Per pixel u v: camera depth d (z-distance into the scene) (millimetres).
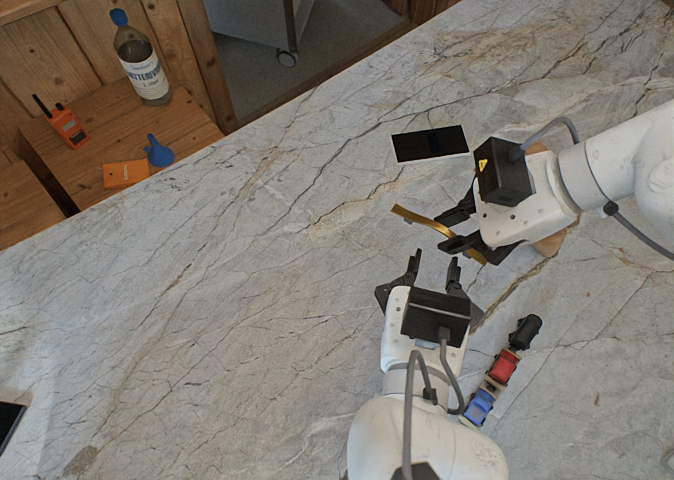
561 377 861
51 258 925
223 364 855
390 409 464
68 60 1333
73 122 1297
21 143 1420
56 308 889
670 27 1172
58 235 943
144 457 798
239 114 2065
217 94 1686
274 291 908
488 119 1072
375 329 884
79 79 1385
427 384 544
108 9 1303
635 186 528
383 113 1073
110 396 833
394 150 1025
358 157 1028
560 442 821
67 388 837
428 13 2173
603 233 970
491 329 890
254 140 1038
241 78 2137
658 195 497
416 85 1104
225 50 2192
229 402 831
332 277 922
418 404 563
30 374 846
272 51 2199
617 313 908
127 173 1312
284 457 800
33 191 1304
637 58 1138
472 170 1021
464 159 1031
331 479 790
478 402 790
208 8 2017
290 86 2129
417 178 1011
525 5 1197
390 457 407
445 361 524
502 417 832
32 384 839
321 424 820
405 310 567
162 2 1373
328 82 1102
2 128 1362
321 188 997
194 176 1000
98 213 962
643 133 551
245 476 789
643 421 838
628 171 563
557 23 1177
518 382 855
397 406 475
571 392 851
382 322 890
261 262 930
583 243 961
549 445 818
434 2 2120
